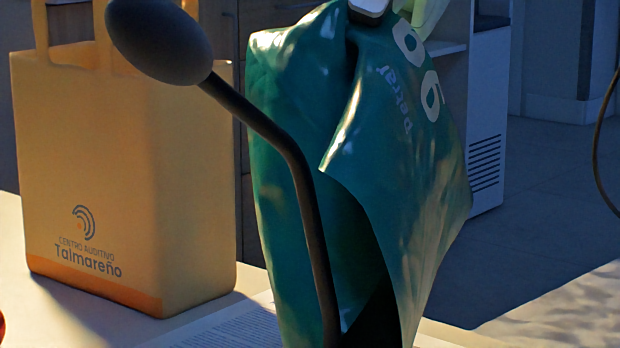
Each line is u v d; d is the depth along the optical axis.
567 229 3.485
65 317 0.895
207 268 0.917
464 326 2.747
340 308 0.497
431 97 0.524
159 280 0.878
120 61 0.989
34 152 0.950
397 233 0.476
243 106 0.409
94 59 1.012
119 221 0.894
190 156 0.878
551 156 4.372
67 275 0.956
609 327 1.035
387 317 0.570
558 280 3.053
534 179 4.048
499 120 3.574
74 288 0.958
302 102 0.512
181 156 0.870
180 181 0.874
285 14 2.491
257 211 0.535
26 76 0.934
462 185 0.568
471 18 3.145
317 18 0.518
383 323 0.567
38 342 0.848
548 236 3.419
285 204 0.512
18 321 0.888
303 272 0.504
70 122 0.905
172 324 0.881
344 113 0.485
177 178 0.870
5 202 1.206
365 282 0.504
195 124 0.877
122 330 0.870
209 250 0.914
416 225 0.496
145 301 0.893
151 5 0.359
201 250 0.906
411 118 0.502
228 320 0.887
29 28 2.035
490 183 3.600
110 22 0.358
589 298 1.105
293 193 0.509
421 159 0.507
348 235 0.508
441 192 0.533
